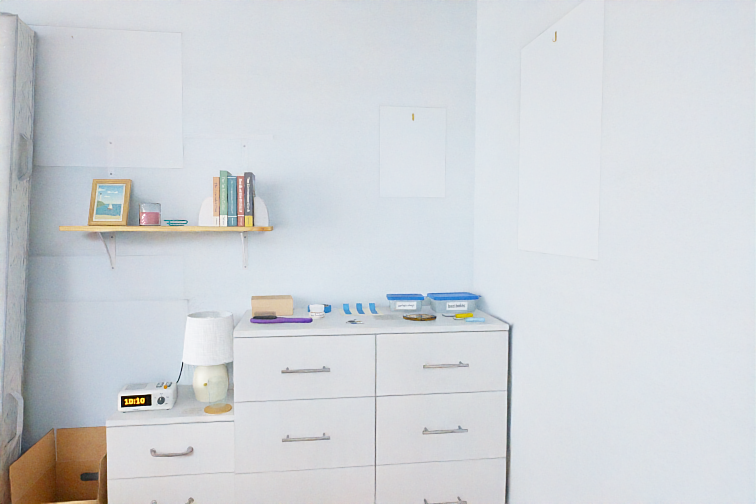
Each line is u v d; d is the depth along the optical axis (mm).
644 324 1200
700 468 1033
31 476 1922
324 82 2257
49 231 2130
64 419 2174
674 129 1103
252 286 2256
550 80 1650
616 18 1305
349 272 2312
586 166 1441
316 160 2268
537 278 1744
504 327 1934
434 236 2359
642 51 1205
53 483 2095
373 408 1878
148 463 1845
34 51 2050
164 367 2220
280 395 1829
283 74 2231
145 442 1840
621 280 1286
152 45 2152
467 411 1929
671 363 1113
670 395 1116
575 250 1502
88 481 2143
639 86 1216
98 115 2134
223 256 2232
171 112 2175
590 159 1423
